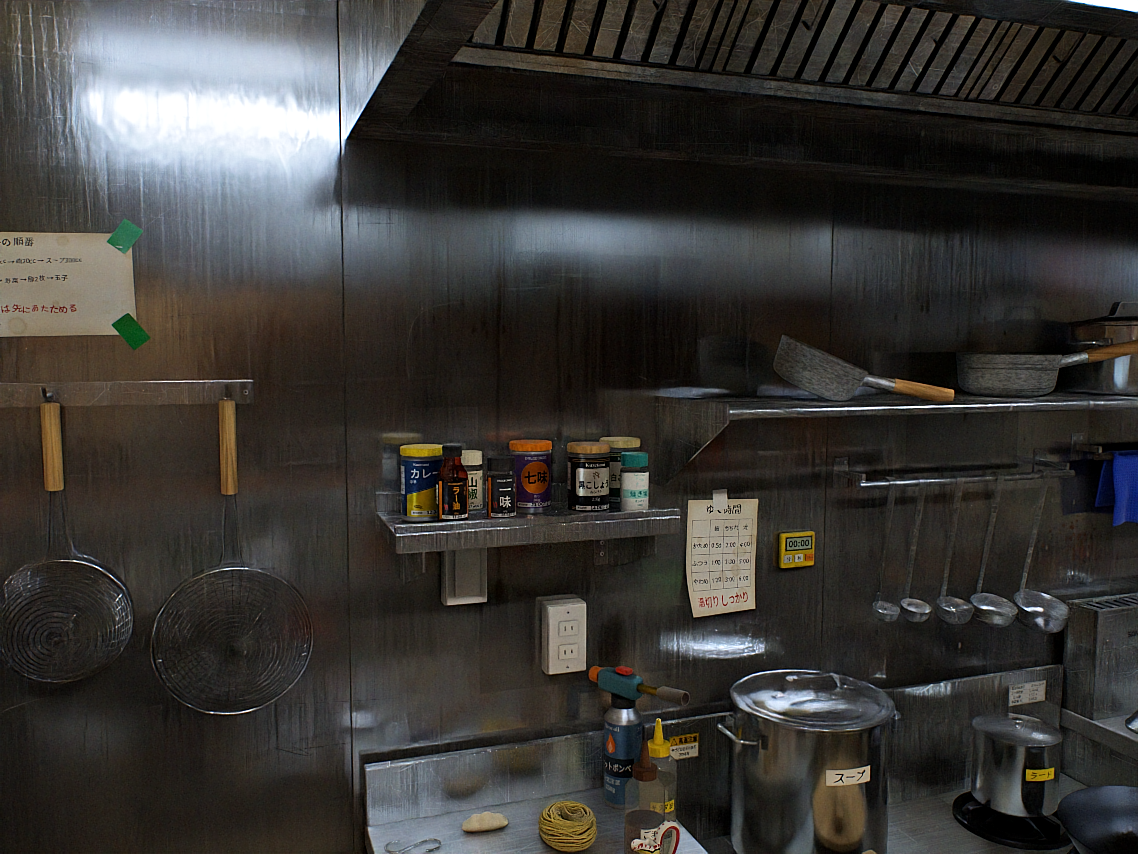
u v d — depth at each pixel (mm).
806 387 1607
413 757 1627
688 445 1603
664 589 1763
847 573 1899
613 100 1630
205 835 1522
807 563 1844
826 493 1866
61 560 1399
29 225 1365
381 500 1558
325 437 1531
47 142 1363
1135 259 2086
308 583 1542
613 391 1694
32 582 1361
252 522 1504
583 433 1681
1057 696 2077
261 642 1525
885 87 1657
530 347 1634
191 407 1459
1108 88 1797
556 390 1657
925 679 1989
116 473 1432
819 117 1769
